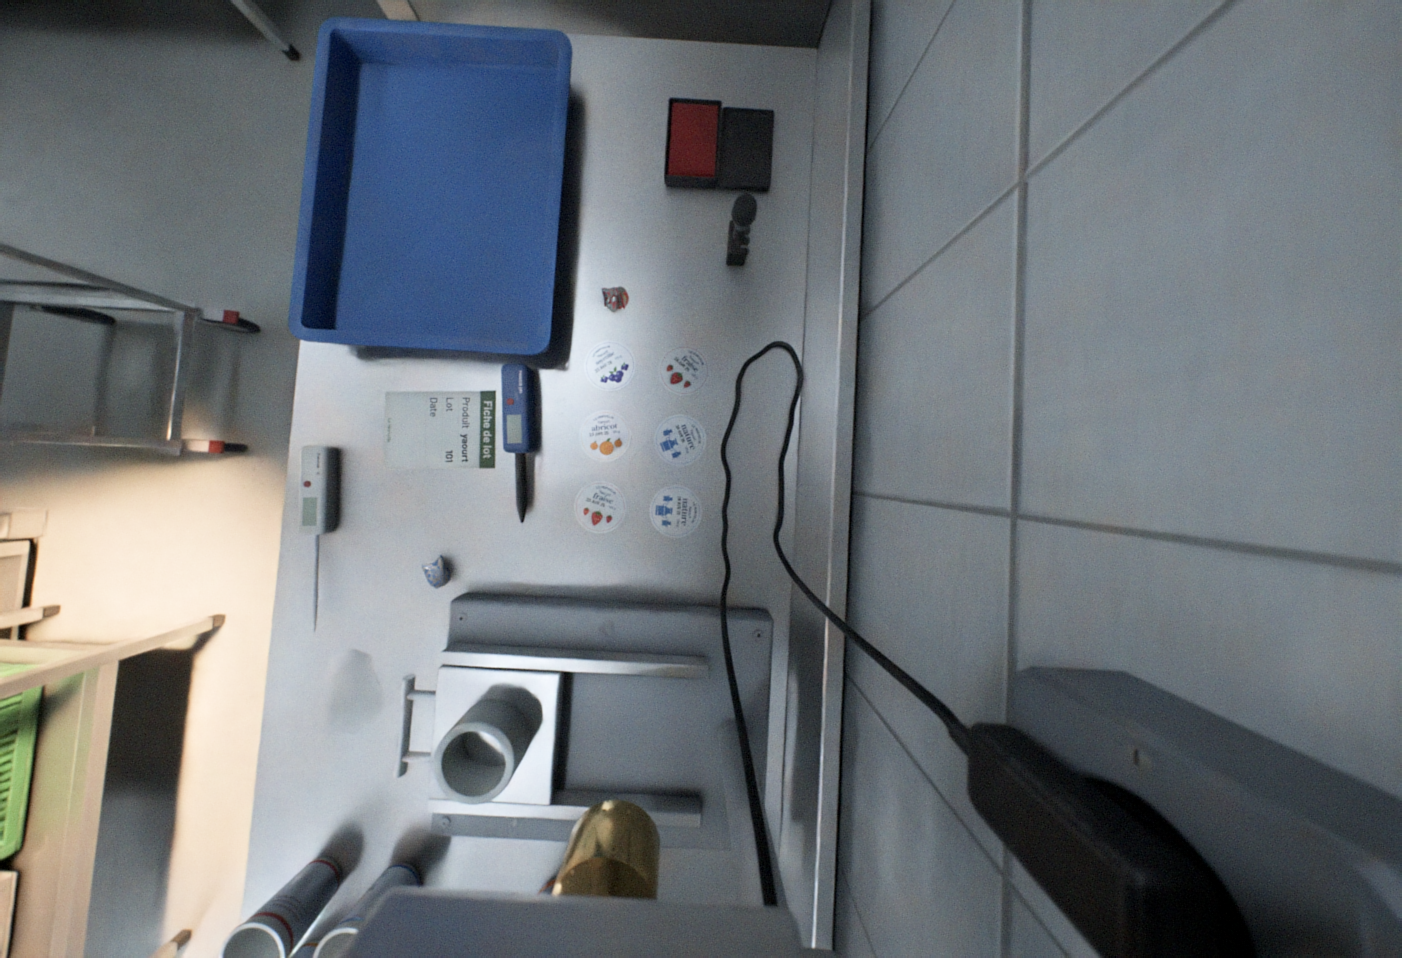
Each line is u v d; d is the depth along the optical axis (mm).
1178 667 119
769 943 84
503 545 417
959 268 230
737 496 421
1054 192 171
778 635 415
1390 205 87
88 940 1114
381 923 84
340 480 419
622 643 384
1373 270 89
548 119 434
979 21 225
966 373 219
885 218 326
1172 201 128
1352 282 92
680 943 83
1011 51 200
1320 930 71
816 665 334
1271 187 106
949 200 243
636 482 421
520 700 360
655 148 437
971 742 130
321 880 384
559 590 416
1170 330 126
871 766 296
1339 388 93
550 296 394
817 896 308
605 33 478
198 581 1159
